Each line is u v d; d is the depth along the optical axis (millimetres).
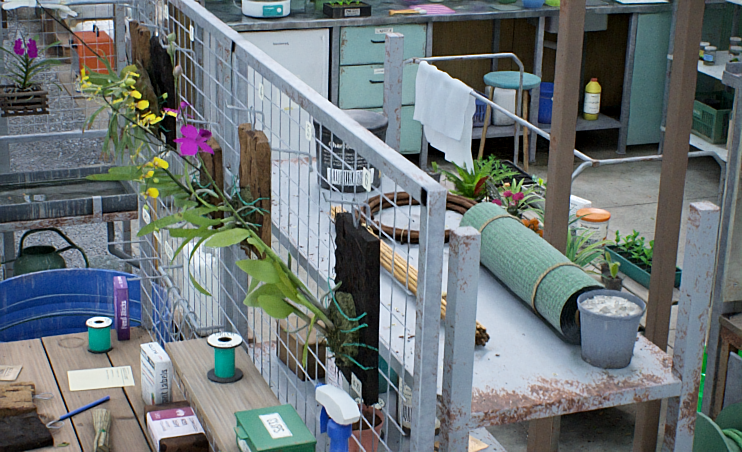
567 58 3470
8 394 3145
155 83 2917
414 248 2485
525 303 2244
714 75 7529
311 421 2750
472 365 1862
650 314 3770
